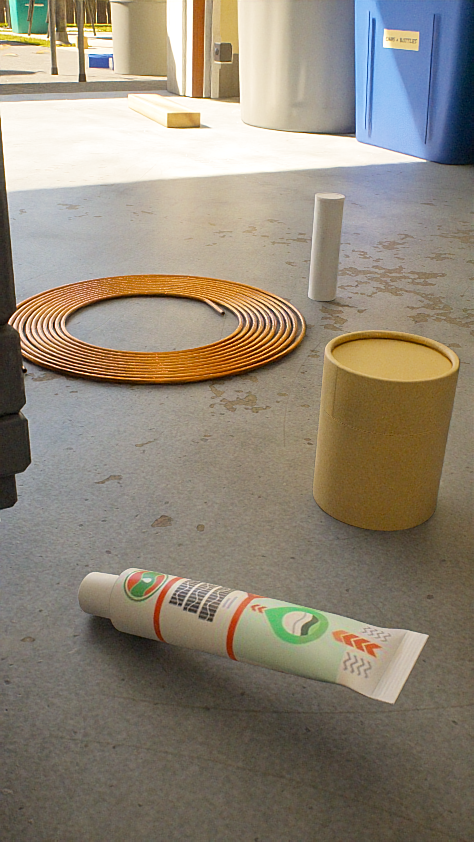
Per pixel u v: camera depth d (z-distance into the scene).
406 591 0.449
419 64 1.674
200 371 0.695
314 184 1.455
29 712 0.364
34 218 1.172
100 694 0.375
